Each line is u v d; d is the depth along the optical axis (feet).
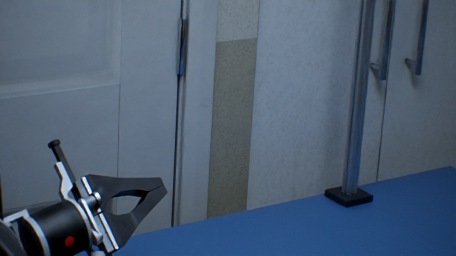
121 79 6.048
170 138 6.328
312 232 6.150
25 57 5.728
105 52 5.993
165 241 5.939
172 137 6.333
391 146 7.322
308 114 6.871
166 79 6.199
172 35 6.137
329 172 7.101
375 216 6.401
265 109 6.684
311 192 7.070
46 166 5.962
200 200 6.500
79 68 5.932
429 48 7.246
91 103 5.995
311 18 6.667
